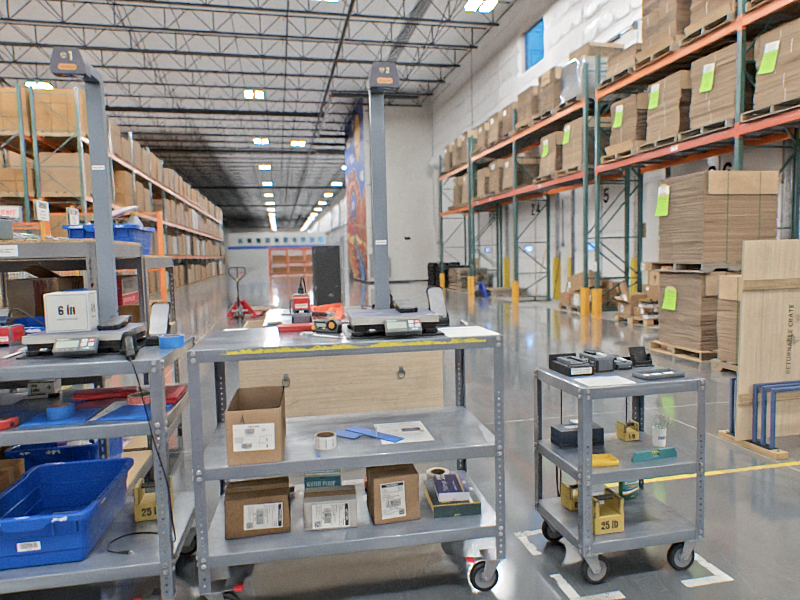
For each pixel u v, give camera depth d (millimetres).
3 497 2299
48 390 2527
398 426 2590
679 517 2587
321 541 2246
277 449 2174
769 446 3873
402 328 2236
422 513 2465
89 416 2162
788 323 4026
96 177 2507
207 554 2155
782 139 8527
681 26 9311
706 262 7004
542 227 17329
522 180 15967
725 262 7123
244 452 2155
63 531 2113
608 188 13821
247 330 2631
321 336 2355
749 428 4040
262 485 2411
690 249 7247
